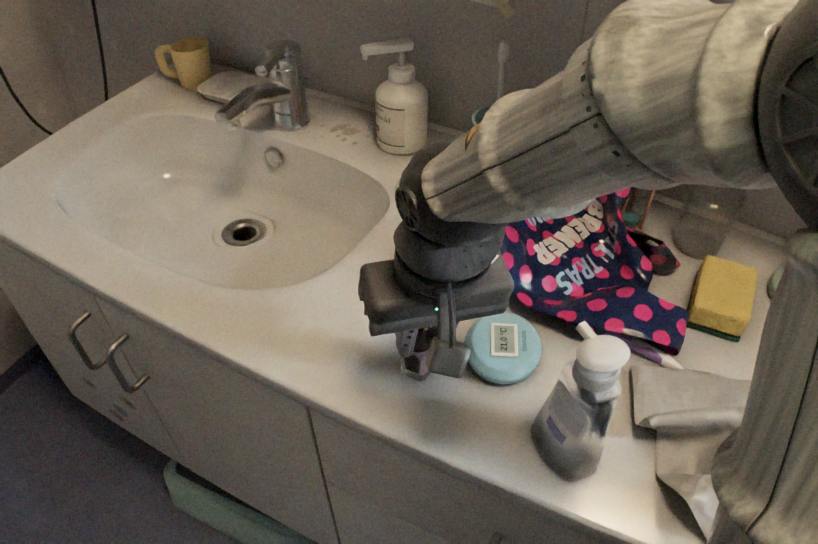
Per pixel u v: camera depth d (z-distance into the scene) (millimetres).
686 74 197
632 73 218
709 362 683
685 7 217
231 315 731
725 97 182
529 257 732
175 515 1416
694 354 691
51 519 1388
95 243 814
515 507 607
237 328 718
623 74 220
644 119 220
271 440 810
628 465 599
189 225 1027
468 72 898
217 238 1006
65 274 792
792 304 175
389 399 655
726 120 185
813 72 142
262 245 995
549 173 297
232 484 1071
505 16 809
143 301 744
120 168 1033
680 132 207
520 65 850
